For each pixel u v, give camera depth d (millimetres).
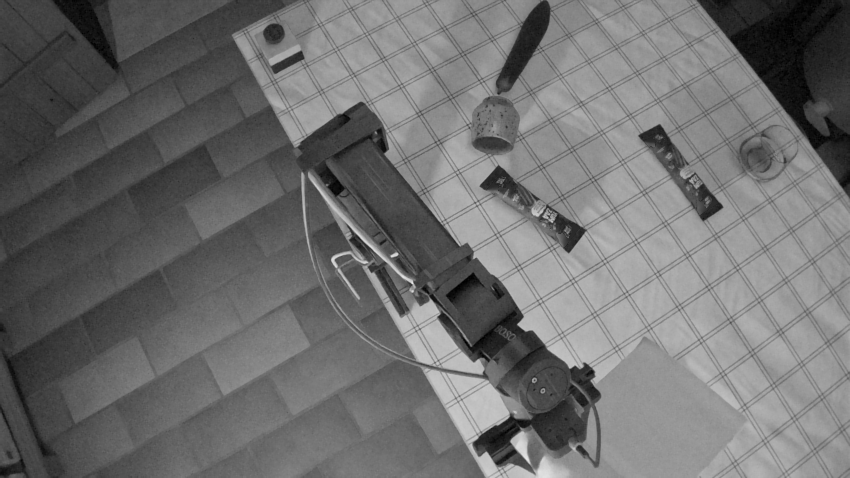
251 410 1713
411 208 637
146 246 1841
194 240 1844
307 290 1803
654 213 1107
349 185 638
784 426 1004
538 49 1197
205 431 1698
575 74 1182
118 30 2046
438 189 1122
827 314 1054
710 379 1028
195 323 1779
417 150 1143
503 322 658
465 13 1220
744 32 1737
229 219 1861
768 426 1005
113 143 1933
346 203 788
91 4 2082
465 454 1678
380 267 1059
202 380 1735
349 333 1769
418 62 1191
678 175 1094
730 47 1198
